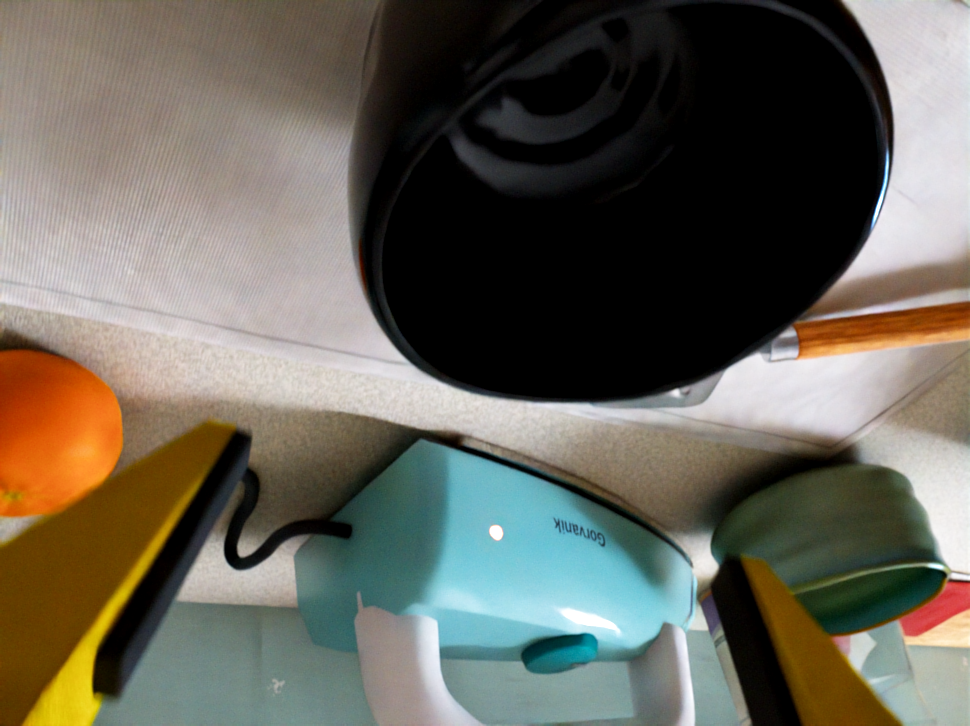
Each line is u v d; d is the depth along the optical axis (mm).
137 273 264
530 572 375
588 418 387
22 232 244
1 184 230
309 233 264
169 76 213
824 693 73
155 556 67
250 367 315
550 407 373
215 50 209
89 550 63
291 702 483
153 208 245
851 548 412
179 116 223
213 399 327
